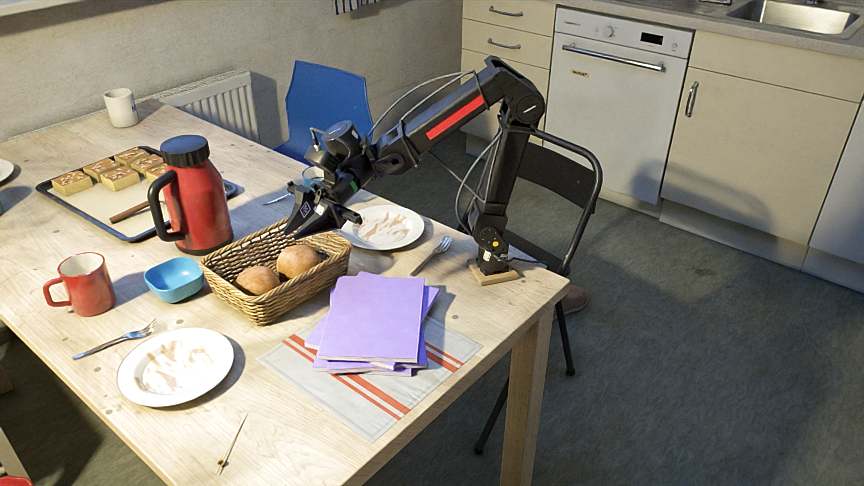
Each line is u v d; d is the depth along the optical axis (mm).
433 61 3582
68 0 1972
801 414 2046
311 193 1175
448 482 1840
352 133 1162
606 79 2806
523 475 1645
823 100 2310
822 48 2228
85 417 2036
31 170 1777
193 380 1118
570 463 1893
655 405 2077
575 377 2179
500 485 1709
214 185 1381
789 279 2631
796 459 1905
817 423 2016
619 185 2983
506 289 1338
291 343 1202
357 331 1173
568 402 2087
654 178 2856
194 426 1042
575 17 2774
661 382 2160
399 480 1845
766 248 2734
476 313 1274
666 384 2152
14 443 1953
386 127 3478
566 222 2993
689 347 2300
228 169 1782
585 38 2791
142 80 2368
